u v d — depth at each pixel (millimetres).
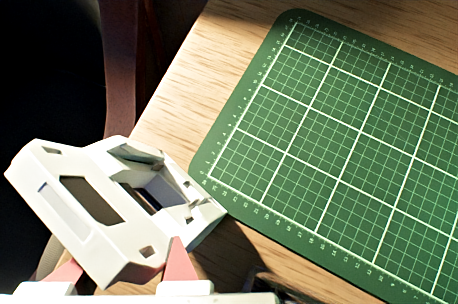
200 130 243
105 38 325
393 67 254
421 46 263
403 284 205
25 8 506
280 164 231
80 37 526
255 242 217
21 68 662
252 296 74
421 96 246
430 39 265
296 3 279
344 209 221
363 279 206
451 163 229
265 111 245
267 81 253
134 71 350
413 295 203
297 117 243
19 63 649
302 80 252
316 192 225
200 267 213
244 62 261
